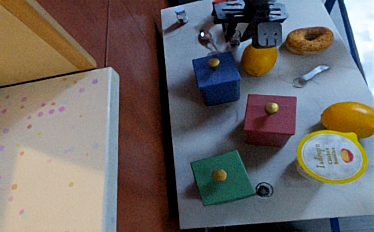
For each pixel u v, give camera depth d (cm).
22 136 29.6
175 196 58.0
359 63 67.9
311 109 50.6
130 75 44.6
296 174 45.9
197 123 54.8
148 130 48.3
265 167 47.6
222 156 39.9
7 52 27.9
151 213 41.0
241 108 54.1
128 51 46.2
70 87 31.5
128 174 35.4
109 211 24.2
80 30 30.5
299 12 62.2
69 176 25.9
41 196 25.6
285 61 56.9
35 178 26.7
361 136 42.3
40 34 25.5
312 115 50.0
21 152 28.6
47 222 24.2
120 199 31.6
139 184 38.5
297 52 56.1
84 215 23.7
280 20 51.1
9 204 26.0
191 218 46.4
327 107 46.2
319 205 42.9
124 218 31.6
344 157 35.9
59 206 24.7
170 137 65.1
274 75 55.9
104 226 23.0
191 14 70.1
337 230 90.8
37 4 23.1
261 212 44.3
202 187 38.4
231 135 51.9
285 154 47.8
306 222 110.9
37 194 25.8
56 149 27.8
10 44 26.7
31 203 25.5
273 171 47.0
